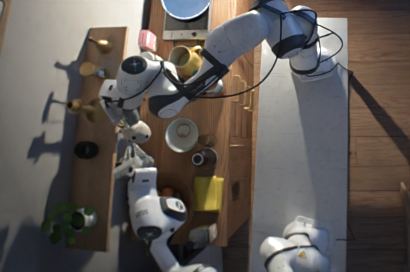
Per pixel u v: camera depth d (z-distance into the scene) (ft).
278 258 3.805
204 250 6.360
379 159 7.703
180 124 5.218
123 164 3.523
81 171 3.921
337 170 5.267
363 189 7.572
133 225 3.163
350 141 7.856
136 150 3.895
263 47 5.854
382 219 7.379
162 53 5.747
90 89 4.165
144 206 3.240
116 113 3.559
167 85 3.372
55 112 3.720
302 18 3.712
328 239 4.901
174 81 3.348
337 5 8.694
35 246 3.276
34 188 3.340
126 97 3.419
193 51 5.213
